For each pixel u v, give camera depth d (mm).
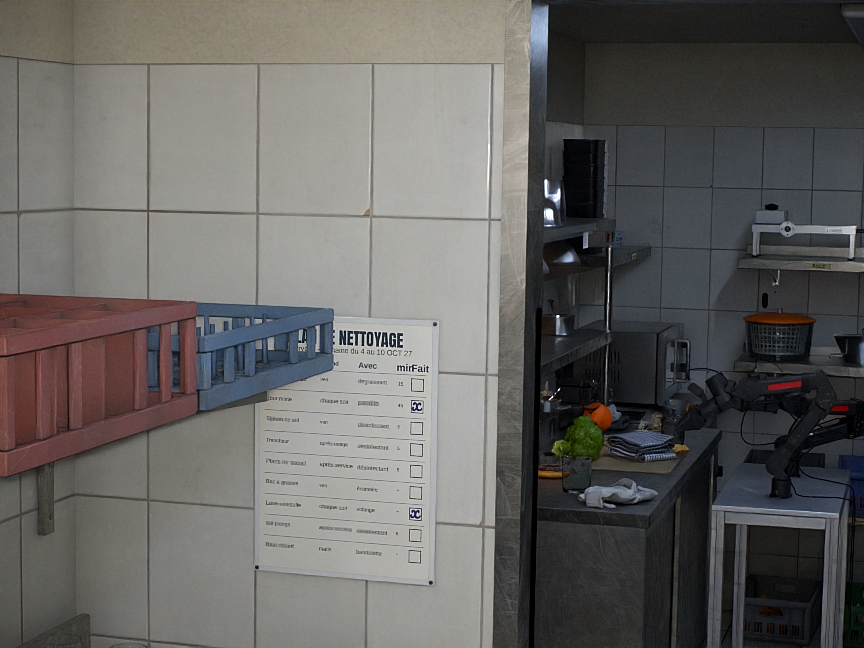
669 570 5344
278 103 2862
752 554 7134
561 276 6465
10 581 2828
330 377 2872
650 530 4741
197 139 2908
